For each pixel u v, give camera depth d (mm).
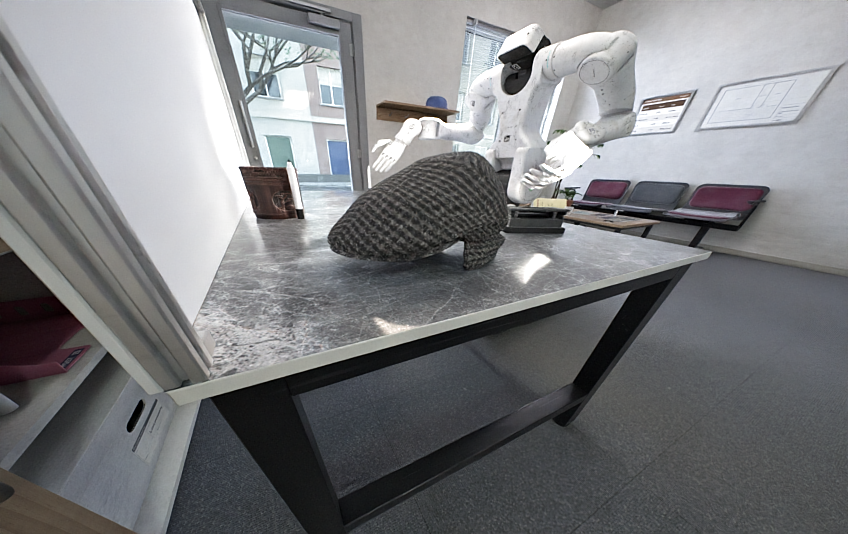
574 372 968
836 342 1194
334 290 261
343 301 240
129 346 120
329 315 217
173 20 434
